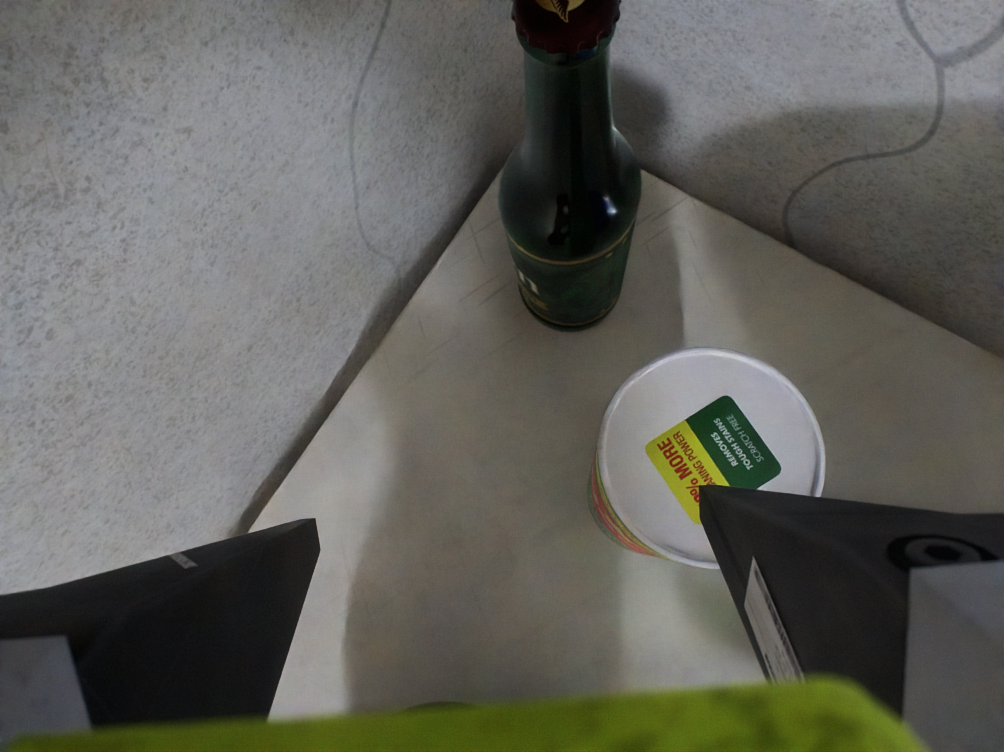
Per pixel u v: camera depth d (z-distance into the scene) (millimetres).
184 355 290
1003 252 332
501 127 447
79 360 240
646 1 325
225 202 262
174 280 260
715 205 447
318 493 392
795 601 74
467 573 374
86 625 58
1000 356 409
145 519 331
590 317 373
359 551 382
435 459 390
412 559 378
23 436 236
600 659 357
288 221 303
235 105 240
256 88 244
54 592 70
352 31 272
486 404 394
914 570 50
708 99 361
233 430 359
